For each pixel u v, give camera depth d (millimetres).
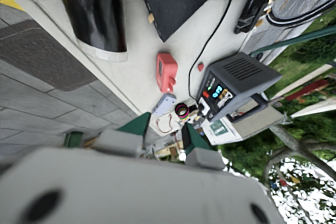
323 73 5865
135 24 162
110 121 1495
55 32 135
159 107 406
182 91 412
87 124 1326
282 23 754
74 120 1158
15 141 1065
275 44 839
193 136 70
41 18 121
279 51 1570
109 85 242
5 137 968
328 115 15525
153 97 363
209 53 287
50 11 119
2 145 1039
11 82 627
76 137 1315
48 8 117
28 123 938
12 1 402
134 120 62
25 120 898
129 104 341
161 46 212
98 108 1150
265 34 1232
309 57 1694
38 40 524
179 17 151
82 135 1511
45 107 869
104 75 217
